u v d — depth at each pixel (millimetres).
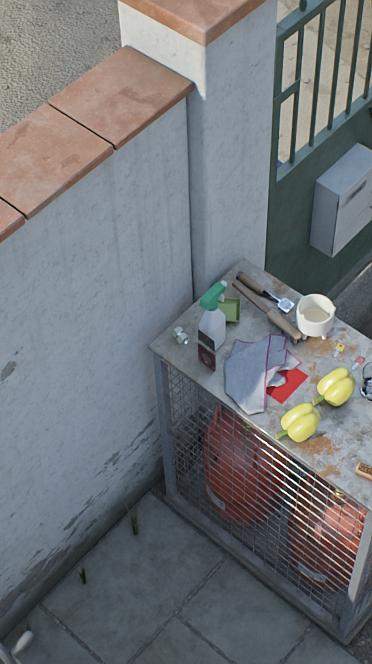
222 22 2456
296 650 3556
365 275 4525
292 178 3476
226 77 2667
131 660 3553
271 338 3100
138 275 2987
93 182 2554
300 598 3599
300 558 3479
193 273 3271
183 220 3018
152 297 3126
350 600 3280
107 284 2877
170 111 2650
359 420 2925
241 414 2947
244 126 2882
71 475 3340
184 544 3801
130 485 3774
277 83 2980
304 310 3101
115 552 3790
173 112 2663
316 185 3648
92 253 2730
